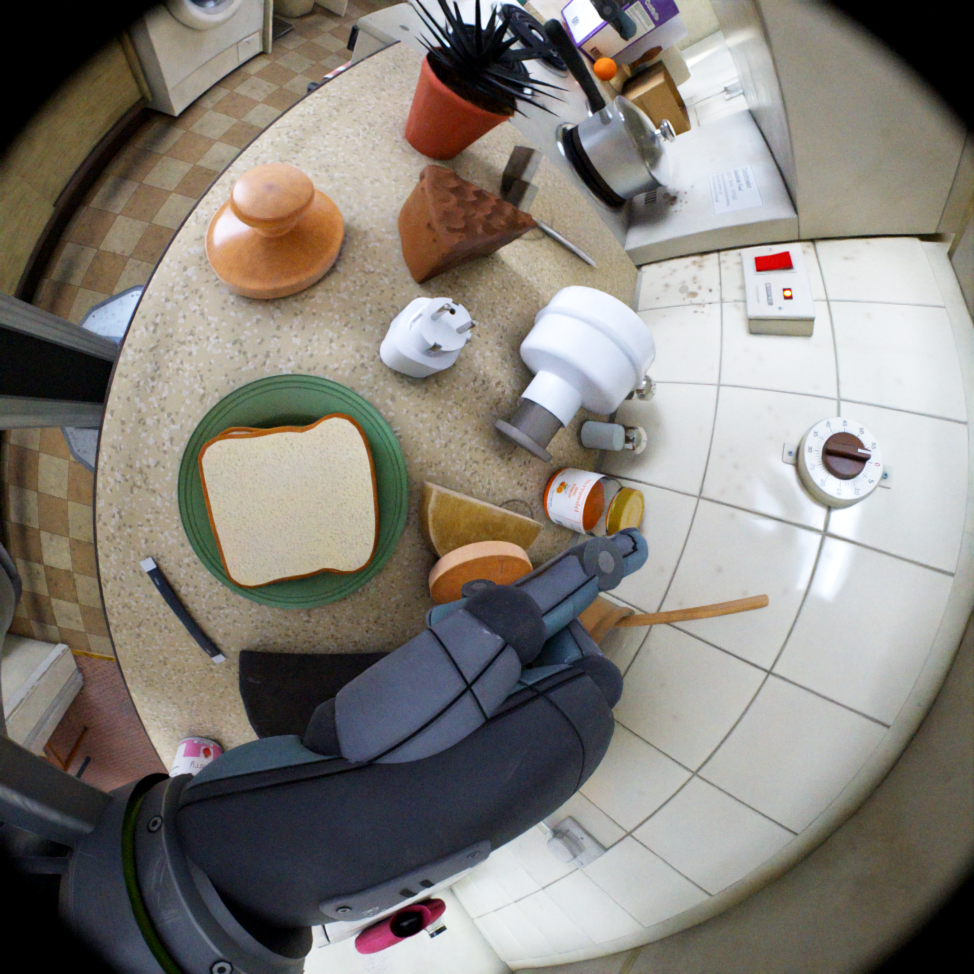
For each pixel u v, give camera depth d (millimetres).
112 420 70
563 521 312
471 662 56
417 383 209
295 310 135
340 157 95
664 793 179
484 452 265
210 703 134
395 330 150
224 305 102
